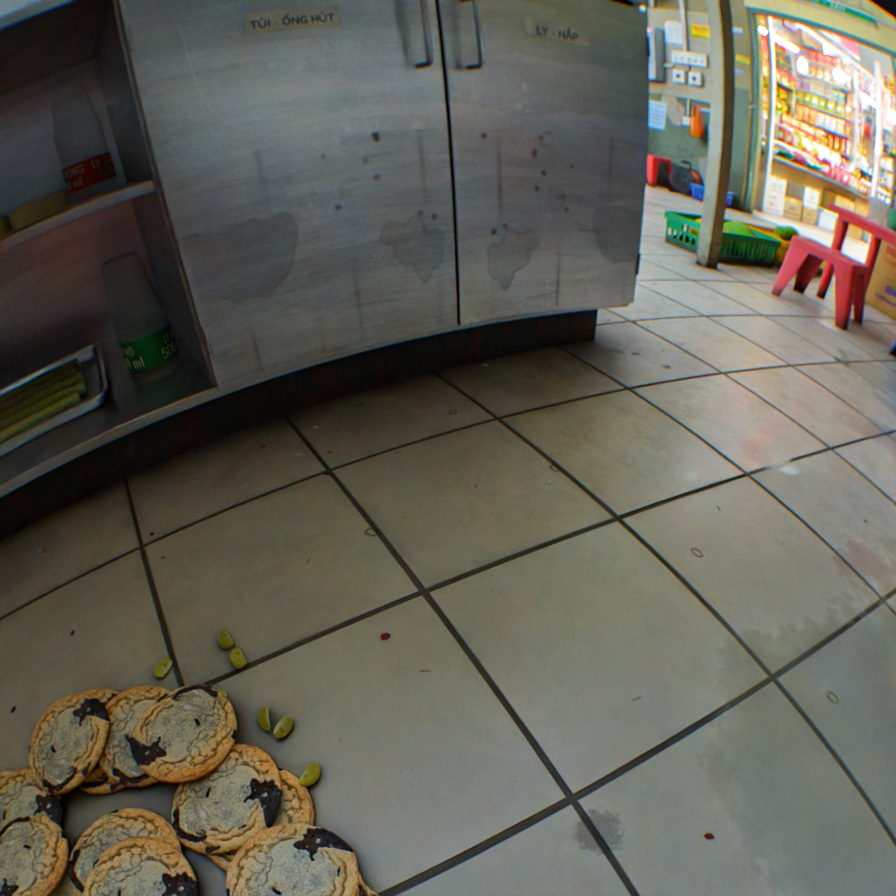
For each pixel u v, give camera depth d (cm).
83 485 86.1
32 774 56.8
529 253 76.9
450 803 53.8
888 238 94.0
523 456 81.0
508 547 70.7
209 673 64.4
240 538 76.3
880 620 60.2
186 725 57.5
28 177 64.1
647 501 74.0
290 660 64.3
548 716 57.6
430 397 92.6
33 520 85.9
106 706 59.4
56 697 65.1
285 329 74.8
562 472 78.6
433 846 51.8
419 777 55.5
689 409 87.8
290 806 54.0
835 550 67.4
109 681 65.4
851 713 53.8
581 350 101.6
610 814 51.6
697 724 55.6
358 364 91.3
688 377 95.1
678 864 48.3
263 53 36.4
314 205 59.6
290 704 61.2
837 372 101.5
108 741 57.5
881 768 49.9
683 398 90.0
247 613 68.7
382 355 91.6
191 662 65.6
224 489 83.1
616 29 37.4
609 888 48.0
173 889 49.3
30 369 100.3
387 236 67.5
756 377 96.3
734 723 55.0
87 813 56.5
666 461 79.0
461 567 69.4
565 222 73.0
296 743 58.7
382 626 65.6
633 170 65.4
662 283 131.3
